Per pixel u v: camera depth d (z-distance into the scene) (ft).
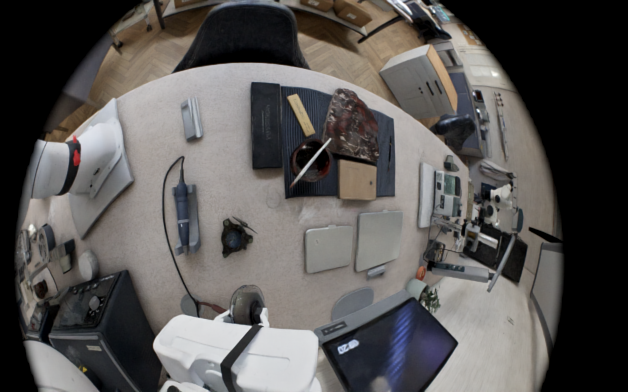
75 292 0.703
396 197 1.979
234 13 0.437
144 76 1.766
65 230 0.621
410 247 2.449
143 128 0.821
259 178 1.364
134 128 0.776
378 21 2.461
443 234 2.927
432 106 3.387
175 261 1.316
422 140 1.849
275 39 0.829
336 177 1.585
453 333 2.025
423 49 1.752
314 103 1.248
